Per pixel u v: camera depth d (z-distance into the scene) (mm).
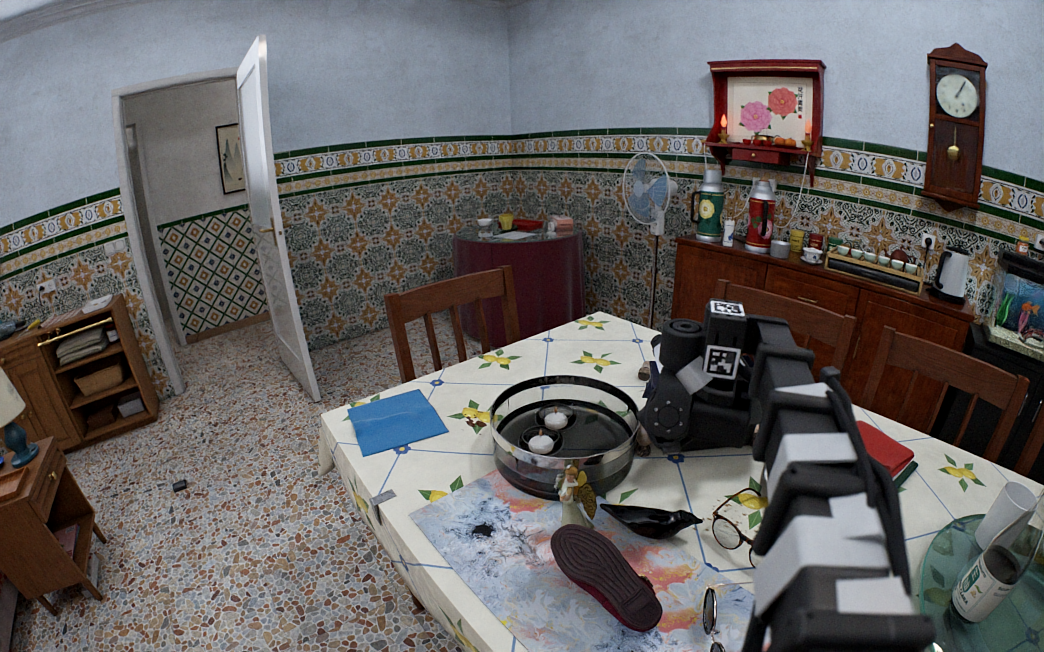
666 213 2610
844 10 1324
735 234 2280
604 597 437
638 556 534
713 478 667
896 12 1129
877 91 1384
